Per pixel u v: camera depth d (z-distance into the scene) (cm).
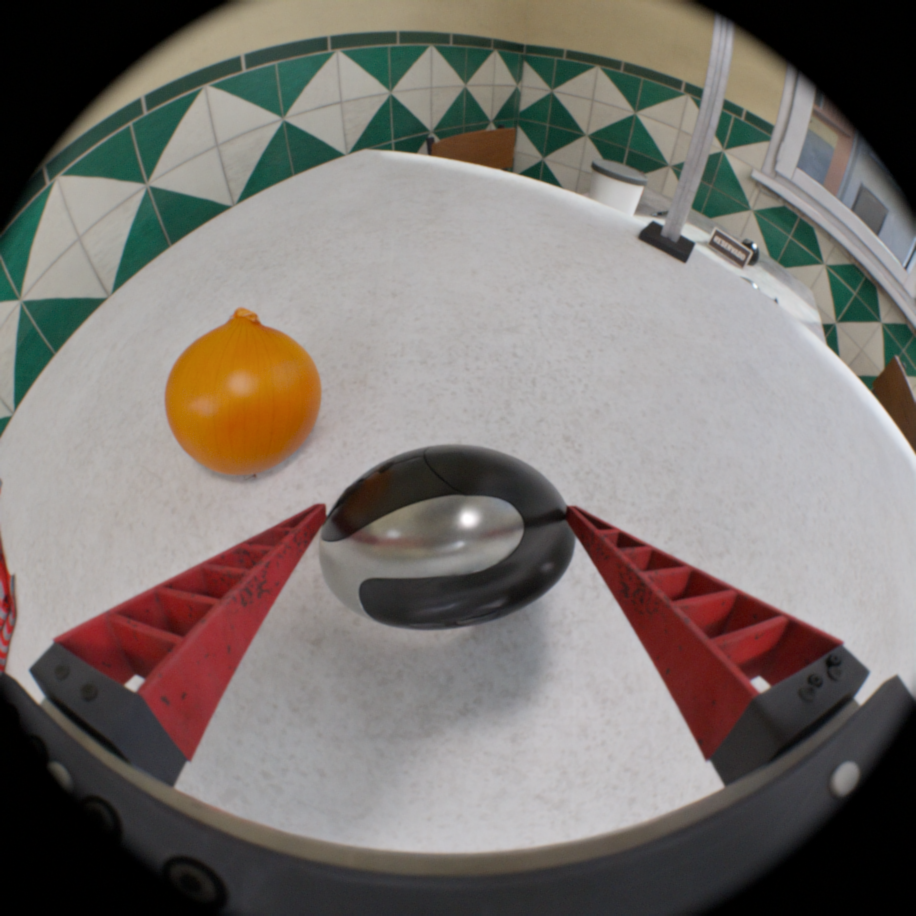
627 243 32.4
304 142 53.0
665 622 7.1
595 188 56.7
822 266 63.8
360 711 13.4
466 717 13.5
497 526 12.1
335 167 44.4
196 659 5.2
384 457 19.4
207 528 17.0
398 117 64.6
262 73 31.9
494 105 82.3
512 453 19.7
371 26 35.6
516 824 10.7
